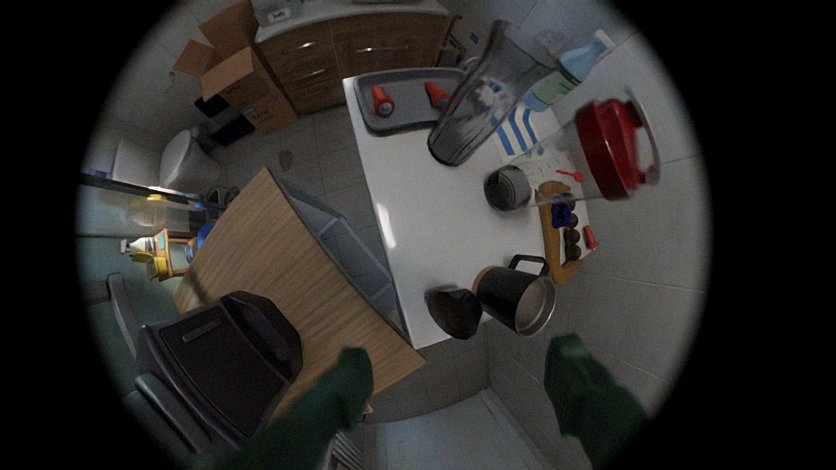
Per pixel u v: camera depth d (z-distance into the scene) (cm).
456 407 107.0
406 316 25.1
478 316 18.6
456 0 32.8
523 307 20.8
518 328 17.4
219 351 12.8
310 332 26.9
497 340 100.3
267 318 22.4
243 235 26.0
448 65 67.5
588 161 7.9
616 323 22.0
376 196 25.0
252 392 12.6
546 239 26.8
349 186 108.7
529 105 27.7
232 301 21.3
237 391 11.0
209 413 6.0
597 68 12.4
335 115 108.1
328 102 95.4
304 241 27.2
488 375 115.8
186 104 51.5
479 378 115.0
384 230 25.0
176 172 55.4
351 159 108.9
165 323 8.0
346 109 108.9
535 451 37.4
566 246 28.6
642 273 15.7
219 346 13.3
